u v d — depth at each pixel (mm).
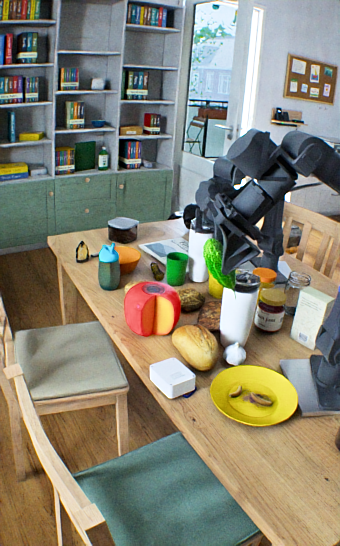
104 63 3166
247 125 4279
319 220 1878
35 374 1353
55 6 2561
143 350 1055
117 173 3367
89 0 2732
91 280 1364
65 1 2728
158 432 1757
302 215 1952
